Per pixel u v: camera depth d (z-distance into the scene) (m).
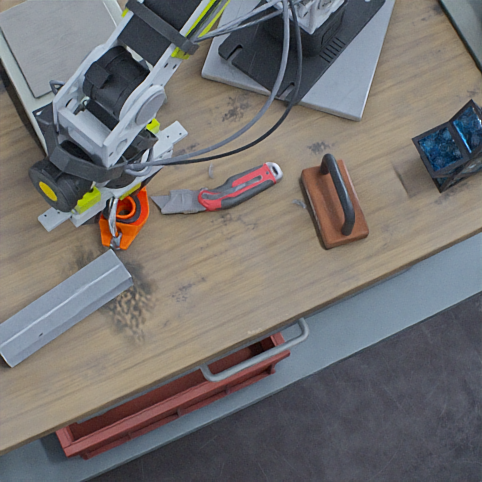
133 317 1.468
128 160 1.302
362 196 1.522
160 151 1.380
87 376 1.445
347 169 1.533
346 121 1.553
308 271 1.490
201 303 1.475
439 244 1.503
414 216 1.514
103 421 2.063
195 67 1.575
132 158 1.303
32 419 1.427
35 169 1.225
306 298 1.479
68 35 1.533
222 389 2.059
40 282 1.480
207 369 1.542
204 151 1.216
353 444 2.300
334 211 1.487
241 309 1.474
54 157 1.208
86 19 1.541
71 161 1.203
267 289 1.482
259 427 2.309
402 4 1.610
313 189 1.496
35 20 1.540
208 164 1.532
